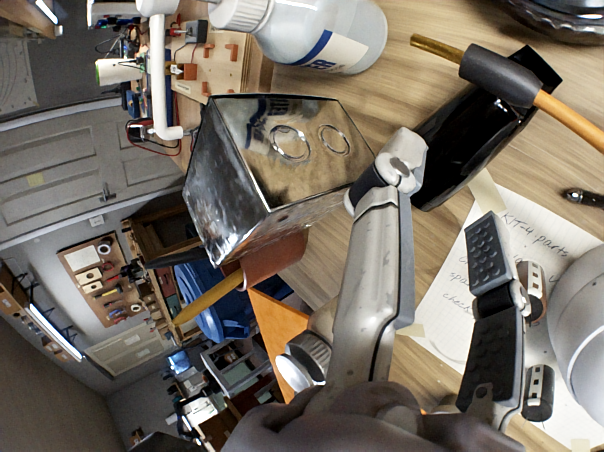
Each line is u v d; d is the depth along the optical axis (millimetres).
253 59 228
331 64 128
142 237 1785
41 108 984
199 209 169
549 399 87
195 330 2580
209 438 1007
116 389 2928
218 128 113
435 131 101
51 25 414
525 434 122
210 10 90
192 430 1379
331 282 253
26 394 1130
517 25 74
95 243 1741
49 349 1631
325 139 145
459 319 155
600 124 63
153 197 1967
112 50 652
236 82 243
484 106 83
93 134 1340
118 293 2173
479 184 122
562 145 81
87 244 1687
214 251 173
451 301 157
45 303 1588
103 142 1424
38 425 1058
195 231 2085
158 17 69
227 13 82
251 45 219
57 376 1799
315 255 259
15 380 1083
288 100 142
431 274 165
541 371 105
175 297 2010
